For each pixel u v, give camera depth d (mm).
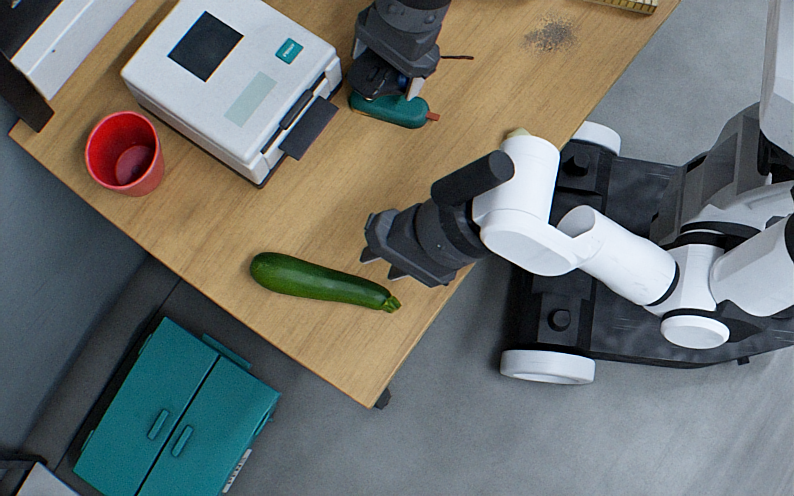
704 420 2256
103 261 1655
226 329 1914
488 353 2114
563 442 2130
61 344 1647
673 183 1790
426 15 1060
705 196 1589
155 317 1857
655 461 2194
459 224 978
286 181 1198
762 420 2305
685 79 2426
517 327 2014
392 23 1064
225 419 1678
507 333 2139
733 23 2509
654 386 2232
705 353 2112
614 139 2150
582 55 1385
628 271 1068
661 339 2085
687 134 2396
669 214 1923
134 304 1844
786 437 2317
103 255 1640
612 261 1050
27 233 1285
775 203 1379
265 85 1085
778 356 2354
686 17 2465
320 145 1224
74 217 1429
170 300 1878
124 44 1143
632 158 2332
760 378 2326
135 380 1624
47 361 1615
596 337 2036
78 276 1572
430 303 1236
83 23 1009
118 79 1132
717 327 1100
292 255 1183
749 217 1588
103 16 1047
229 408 1686
